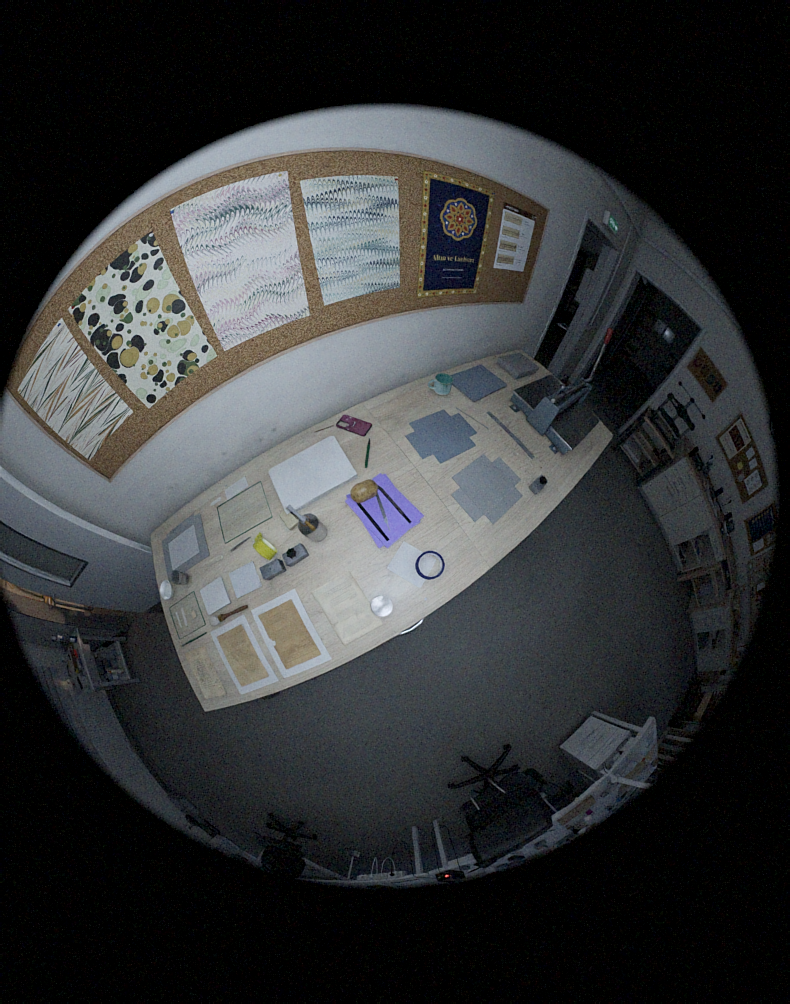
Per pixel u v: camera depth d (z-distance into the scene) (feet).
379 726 3.617
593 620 4.233
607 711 2.716
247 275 1.135
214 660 1.895
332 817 1.880
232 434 2.519
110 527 1.870
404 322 2.515
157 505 2.397
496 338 3.610
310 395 2.797
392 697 3.956
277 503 2.732
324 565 2.421
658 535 4.948
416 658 4.345
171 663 3.847
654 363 8.360
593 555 5.008
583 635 4.109
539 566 5.043
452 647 4.409
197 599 2.206
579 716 2.969
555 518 5.545
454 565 2.387
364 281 1.748
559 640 4.176
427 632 4.587
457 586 2.293
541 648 4.163
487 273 2.122
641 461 5.832
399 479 2.822
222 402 2.087
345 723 3.646
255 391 2.261
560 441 2.861
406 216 1.146
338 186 0.666
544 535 5.368
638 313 5.095
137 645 3.838
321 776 2.798
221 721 3.291
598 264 2.412
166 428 1.793
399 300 2.144
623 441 5.916
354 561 2.436
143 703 2.794
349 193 0.768
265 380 2.227
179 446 2.083
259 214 0.667
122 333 0.721
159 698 3.137
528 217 1.153
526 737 3.051
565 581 4.809
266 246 0.982
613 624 4.044
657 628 3.488
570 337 5.356
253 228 0.765
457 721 3.577
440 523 2.585
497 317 3.091
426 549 2.470
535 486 2.611
